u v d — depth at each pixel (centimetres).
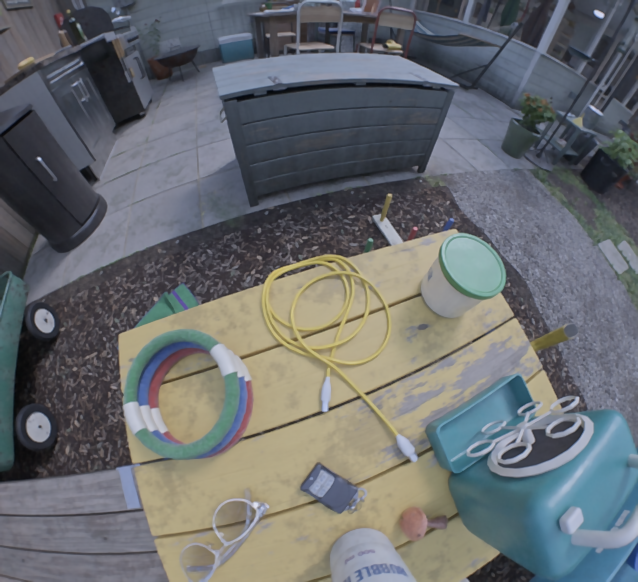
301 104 75.3
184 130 155.4
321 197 115.6
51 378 71.0
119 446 63.1
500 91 230.8
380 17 120.8
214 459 23.4
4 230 80.1
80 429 63.9
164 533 18.8
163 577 30.1
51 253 101.2
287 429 25.4
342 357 29.3
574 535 7.9
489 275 25.2
